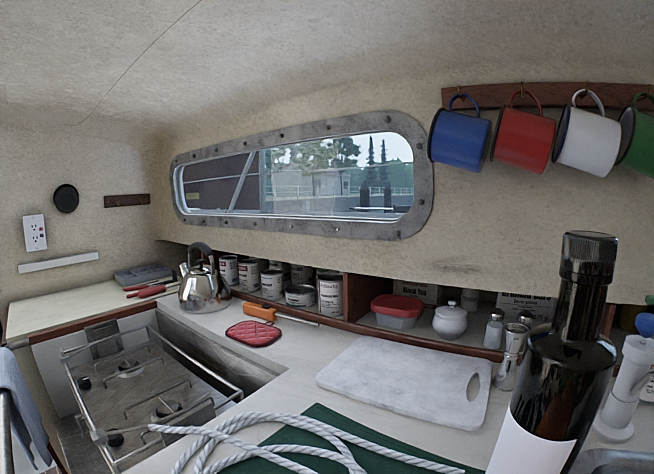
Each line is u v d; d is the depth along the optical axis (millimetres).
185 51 472
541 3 274
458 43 394
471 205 475
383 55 463
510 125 332
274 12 381
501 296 667
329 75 536
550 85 347
